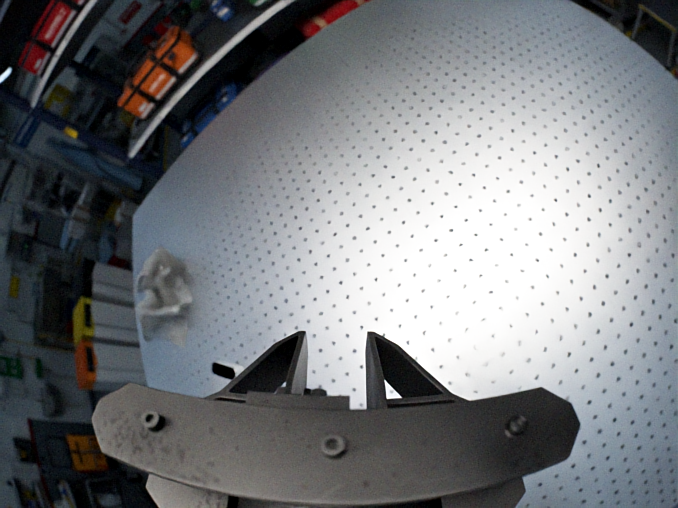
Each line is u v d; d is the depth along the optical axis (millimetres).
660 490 118
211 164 716
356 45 589
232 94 1144
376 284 427
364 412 55
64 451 1840
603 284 276
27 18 358
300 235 512
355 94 542
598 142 307
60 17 407
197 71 923
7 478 806
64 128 761
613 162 291
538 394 54
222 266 590
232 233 600
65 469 1680
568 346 284
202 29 1154
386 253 432
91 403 2657
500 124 391
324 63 619
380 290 422
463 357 346
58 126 733
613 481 184
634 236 261
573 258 305
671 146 228
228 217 620
